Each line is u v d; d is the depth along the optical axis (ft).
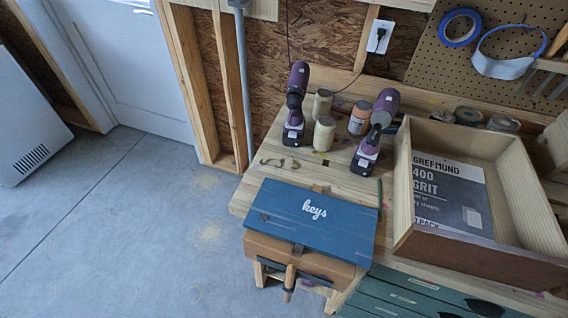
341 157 3.020
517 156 2.680
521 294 2.148
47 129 6.195
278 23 3.968
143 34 4.923
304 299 4.746
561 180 2.883
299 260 2.275
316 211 2.496
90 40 5.544
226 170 6.449
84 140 6.995
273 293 4.791
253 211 2.475
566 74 2.793
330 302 4.106
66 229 5.423
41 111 5.974
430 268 2.256
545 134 3.053
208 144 6.030
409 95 3.528
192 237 5.407
